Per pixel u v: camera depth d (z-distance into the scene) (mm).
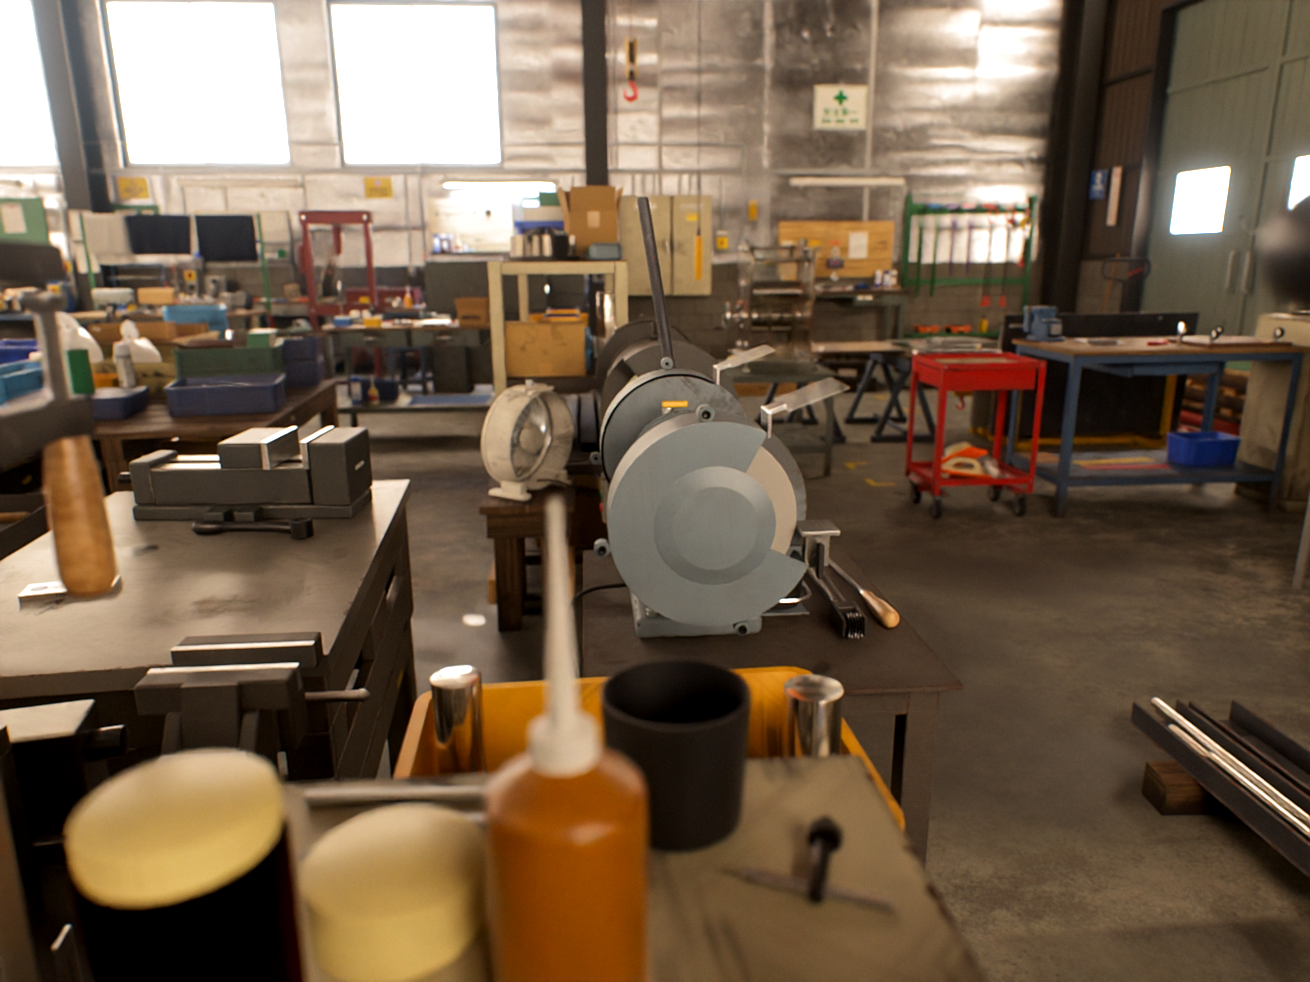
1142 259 7354
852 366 9100
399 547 1919
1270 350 4434
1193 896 1906
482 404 6581
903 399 8301
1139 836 2102
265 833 337
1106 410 6192
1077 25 10534
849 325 11231
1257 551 4073
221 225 8566
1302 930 1809
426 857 421
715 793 471
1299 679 2861
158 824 323
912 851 480
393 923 385
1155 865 2002
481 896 423
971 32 10475
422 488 5264
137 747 1166
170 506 1737
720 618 1096
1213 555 4024
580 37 10149
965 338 9053
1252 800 1971
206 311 5785
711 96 10420
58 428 490
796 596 1338
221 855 319
